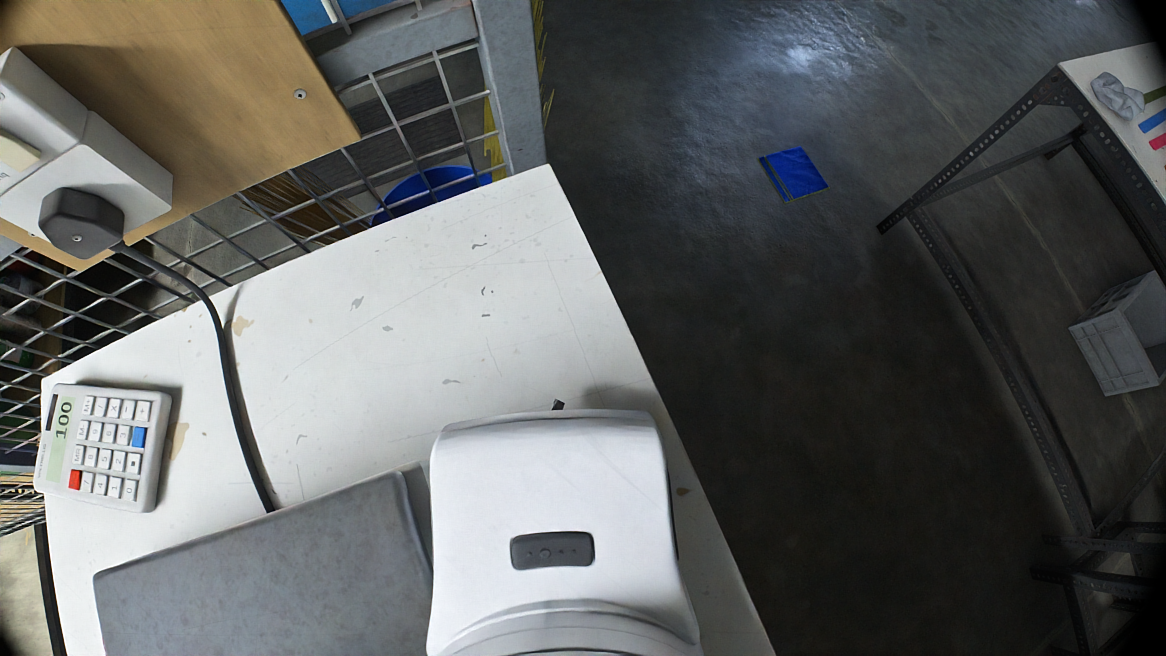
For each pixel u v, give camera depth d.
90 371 0.318
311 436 0.300
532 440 0.109
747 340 1.261
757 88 1.591
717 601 0.261
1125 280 1.302
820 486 1.119
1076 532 0.905
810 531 1.081
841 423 1.173
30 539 0.541
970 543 1.039
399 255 0.347
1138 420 1.116
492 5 0.260
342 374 0.315
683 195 1.428
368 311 0.332
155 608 0.165
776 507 1.106
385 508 0.183
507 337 0.323
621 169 1.466
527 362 0.316
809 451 1.152
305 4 1.545
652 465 0.108
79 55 0.164
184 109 0.225
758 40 1.688
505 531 0.106
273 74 0.235
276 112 0.259
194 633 0.162
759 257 1.349
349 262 0.346
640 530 0.106
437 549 0.106
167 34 0.183
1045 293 1.290
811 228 1.382
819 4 1.788
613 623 0.099
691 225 1.390
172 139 0.237
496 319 0.327
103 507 0.279
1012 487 1.082
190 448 0.297
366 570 0.174
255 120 0.257
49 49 0.152
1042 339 1.234
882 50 1.687
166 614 0.164
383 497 0.185
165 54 0.191
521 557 0.104
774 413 1.190
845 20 1.752
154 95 0.207
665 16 1.739
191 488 0.287
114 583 0.168
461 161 1.492
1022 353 1.221
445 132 1.531
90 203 0.205
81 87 0.178
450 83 1.622
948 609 0.983
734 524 1.096
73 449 0.278
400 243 0.351
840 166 1.466
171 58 0.195
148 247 1.421
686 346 1.259
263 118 0.259
